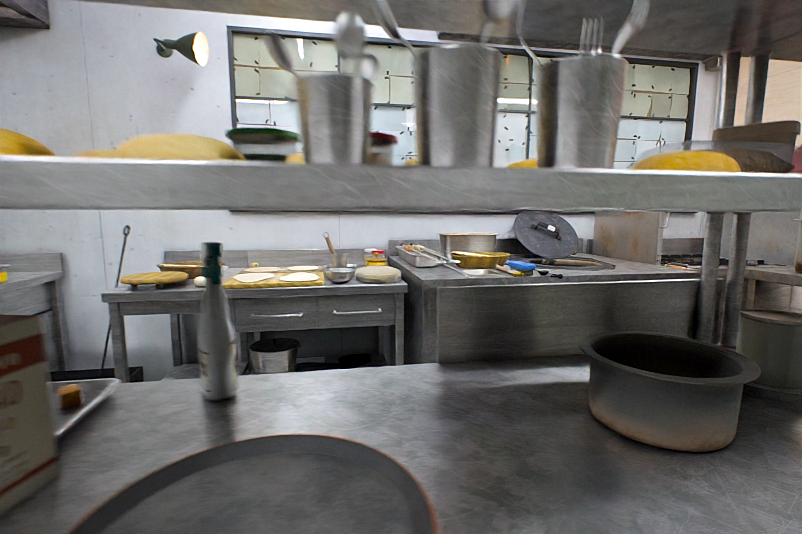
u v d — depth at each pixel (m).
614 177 0.390
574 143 0.437
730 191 0.415
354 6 0.722
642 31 0.819
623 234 2.475
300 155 0.517
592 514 0.455
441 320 0.889
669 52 2.661
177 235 2.355
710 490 0.495
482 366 0.886
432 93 0.408
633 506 0.467
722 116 0.927
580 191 0.385
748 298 2.149
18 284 1.927
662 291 0.981
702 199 0.411
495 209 0.374
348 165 0.345
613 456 0.563
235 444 0.551
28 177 0.304
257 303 1.792
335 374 0.840
